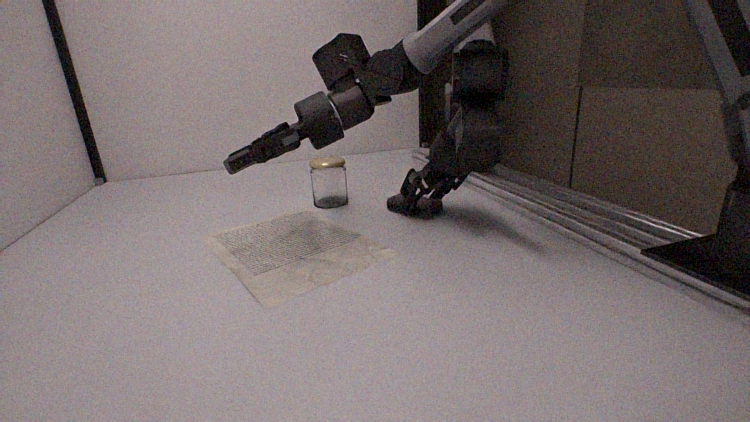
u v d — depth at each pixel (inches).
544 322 15.90
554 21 56.48
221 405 12.72
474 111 20.70
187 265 22.65
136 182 42.90
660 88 43.23
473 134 19.87
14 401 13.37
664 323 15.43
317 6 44.80
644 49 44.25
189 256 23.81
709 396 12.03
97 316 18.09
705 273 16.08
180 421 12.21
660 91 43.28
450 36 18.59
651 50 43.50
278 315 17.38
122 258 24.06
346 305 17.84
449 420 11.71
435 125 79.37
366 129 50.86
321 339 15.64
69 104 39.35
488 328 15.73
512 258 21.31
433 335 15.50
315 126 21.38
